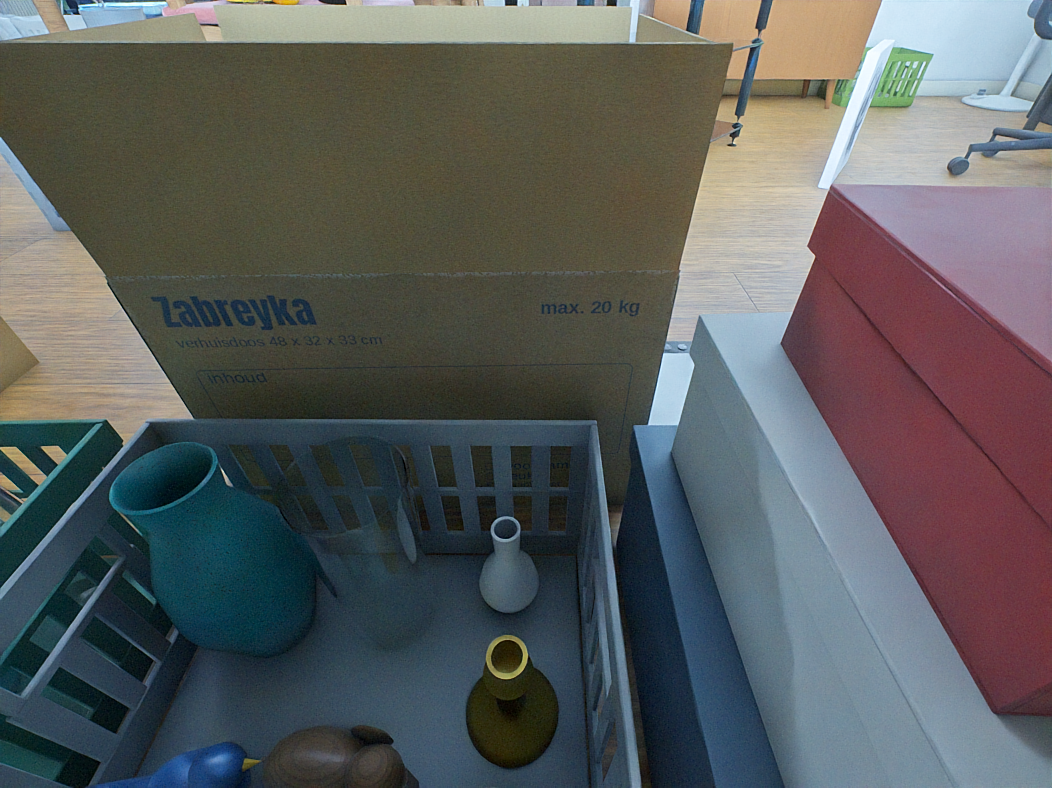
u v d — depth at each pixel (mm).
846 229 241
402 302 426
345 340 451
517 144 335
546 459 463
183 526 350
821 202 1448
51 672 343
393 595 533
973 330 167
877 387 222
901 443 206
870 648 183
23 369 824
